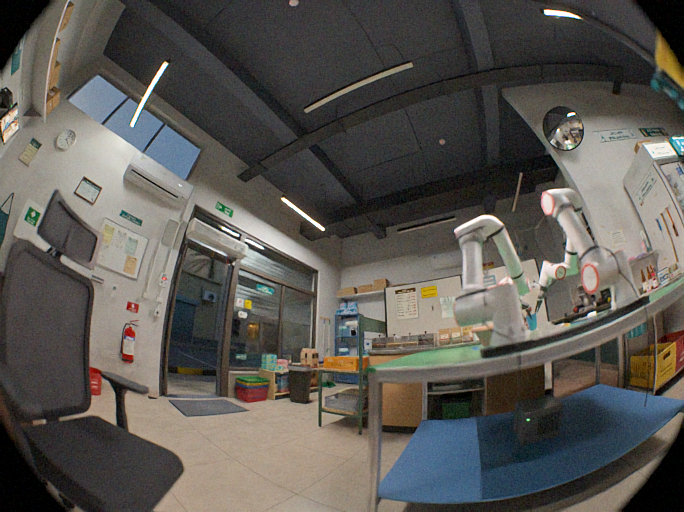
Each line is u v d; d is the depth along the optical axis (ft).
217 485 1.896
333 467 3.342
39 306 0.654
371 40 6.190
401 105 7.888
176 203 7.933
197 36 4.553
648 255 2.013
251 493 1.958
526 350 1.664
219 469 2.456
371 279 18.744
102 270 4.788
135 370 4.916
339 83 8.173
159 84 6.430
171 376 8.928
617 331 0.971
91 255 1.604
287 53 6.655
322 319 16.354
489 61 5.401
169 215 7.837
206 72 6.731
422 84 7.911
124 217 5.871
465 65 6.565
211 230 9.538
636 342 1.785
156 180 6.789
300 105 9.211
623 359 1.962
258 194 13.250
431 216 18.089
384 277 18.213
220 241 9.686
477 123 9.386
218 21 4.608
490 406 4.254
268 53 6.536
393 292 9.091
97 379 3.031
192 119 8.975
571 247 2.423
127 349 4.666
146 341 5.766
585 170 4.237
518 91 6.592
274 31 5.622
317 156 11.304
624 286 1.126
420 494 1.545
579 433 1.231
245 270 11.535
